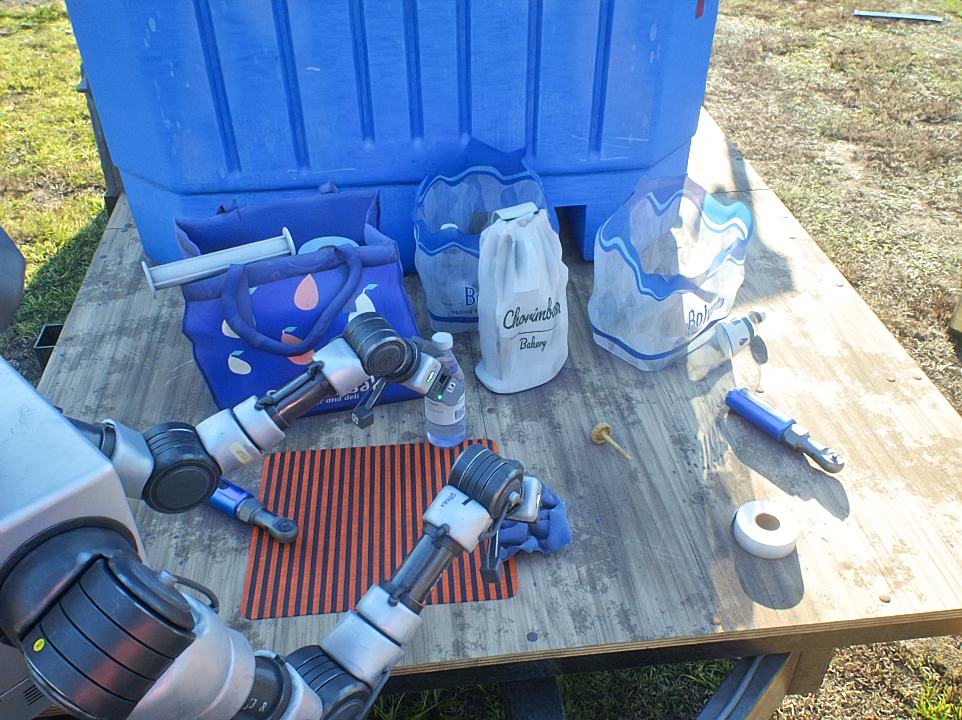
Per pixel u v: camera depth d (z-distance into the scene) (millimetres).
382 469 1425
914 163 3582
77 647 669
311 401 1228
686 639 1186
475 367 1637
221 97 1605
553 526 1273
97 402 1564
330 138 1661
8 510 706
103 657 670
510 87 1643
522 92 1651
